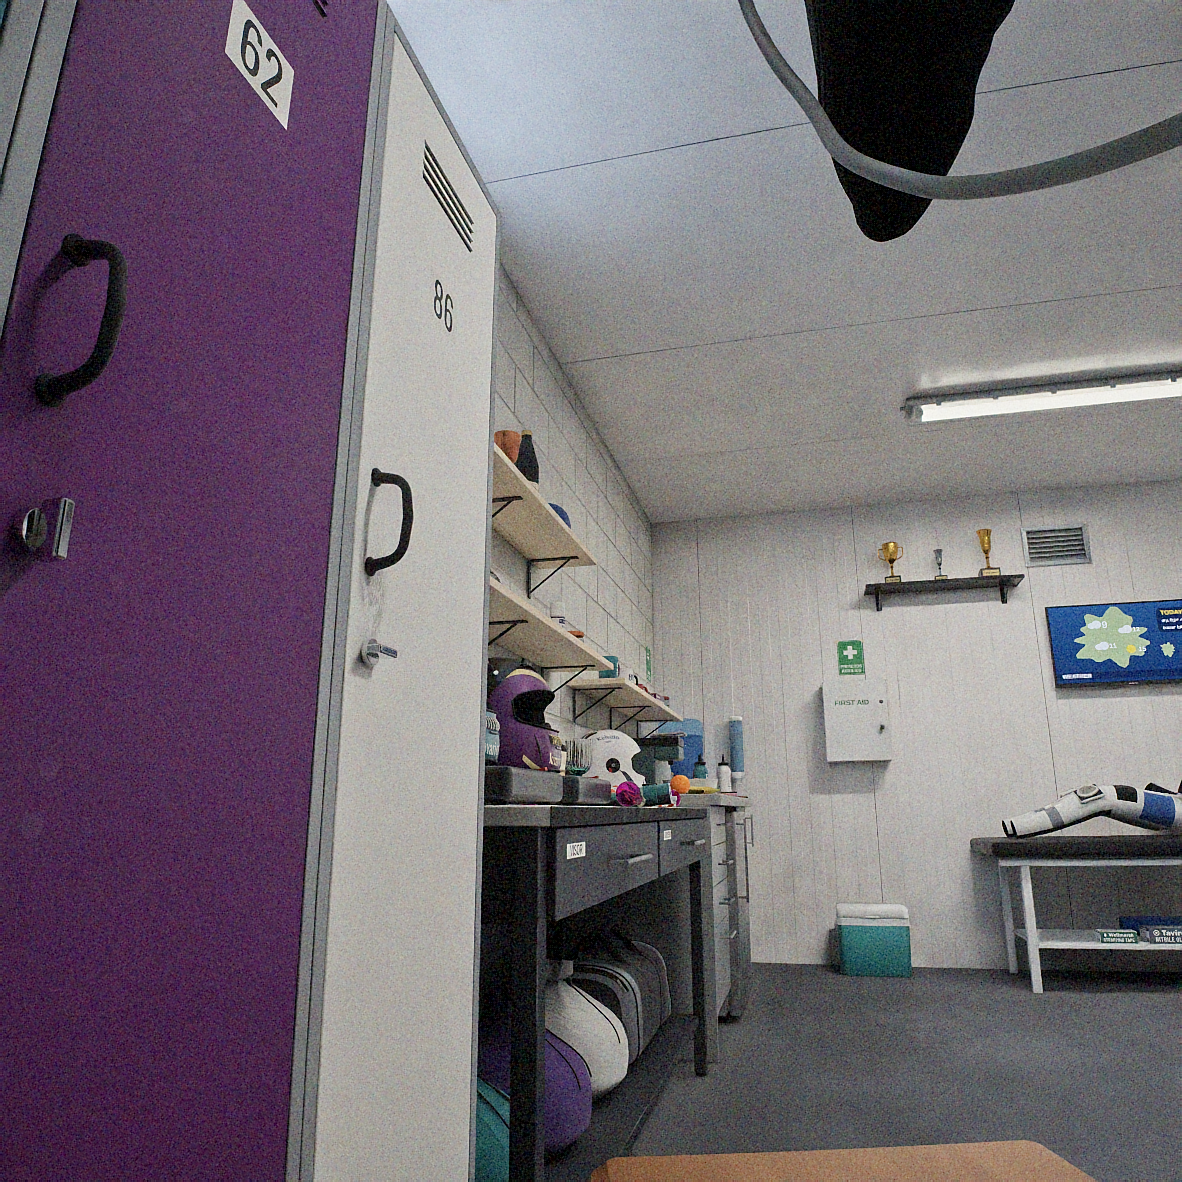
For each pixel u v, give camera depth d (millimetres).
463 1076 1017
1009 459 4581
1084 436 4290
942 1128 2240
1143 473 4763
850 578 5193
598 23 2019
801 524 5351
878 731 4791
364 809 838
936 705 4888
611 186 2567
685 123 2325
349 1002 786
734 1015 3378
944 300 3142
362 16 937
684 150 2423
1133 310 3189
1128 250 2840
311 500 782
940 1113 2354
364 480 882
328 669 792
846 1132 2228
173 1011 570
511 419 2939
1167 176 2494
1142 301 3130
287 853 710
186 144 640
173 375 614
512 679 1844
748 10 235
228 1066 619
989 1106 2399
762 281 3036
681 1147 2141
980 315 3236
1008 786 4689
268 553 713
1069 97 2217
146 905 555
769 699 5138
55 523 479
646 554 5355
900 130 434
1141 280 3003
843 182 429
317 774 762
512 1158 1136
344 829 800
